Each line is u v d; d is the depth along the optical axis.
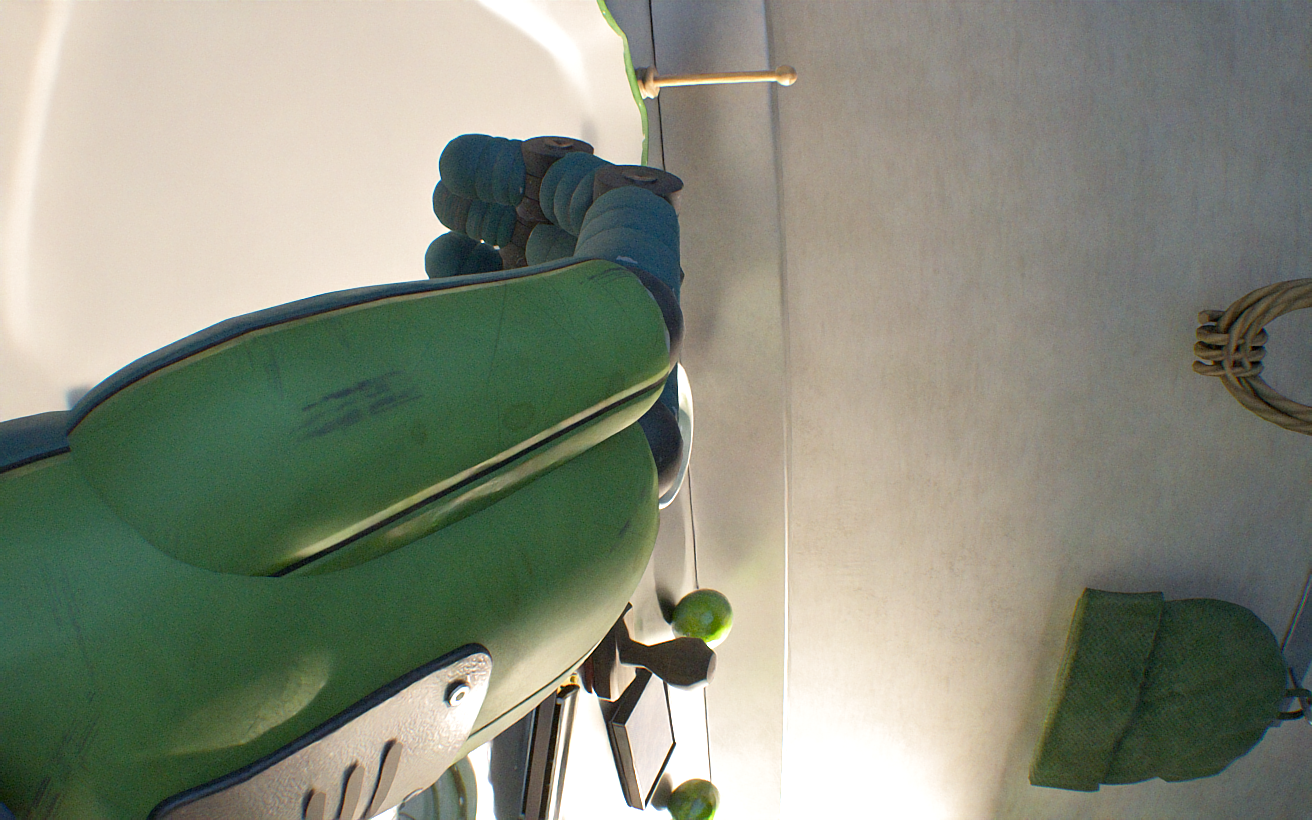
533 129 0.373
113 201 0.172
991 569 0.592
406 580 0.067
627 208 0.108
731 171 0.525
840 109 0.497
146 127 0.177
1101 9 0.402
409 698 0.067
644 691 0.545
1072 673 0.521
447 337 0.067
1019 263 0.494
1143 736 0.532
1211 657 0.474
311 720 0.058
